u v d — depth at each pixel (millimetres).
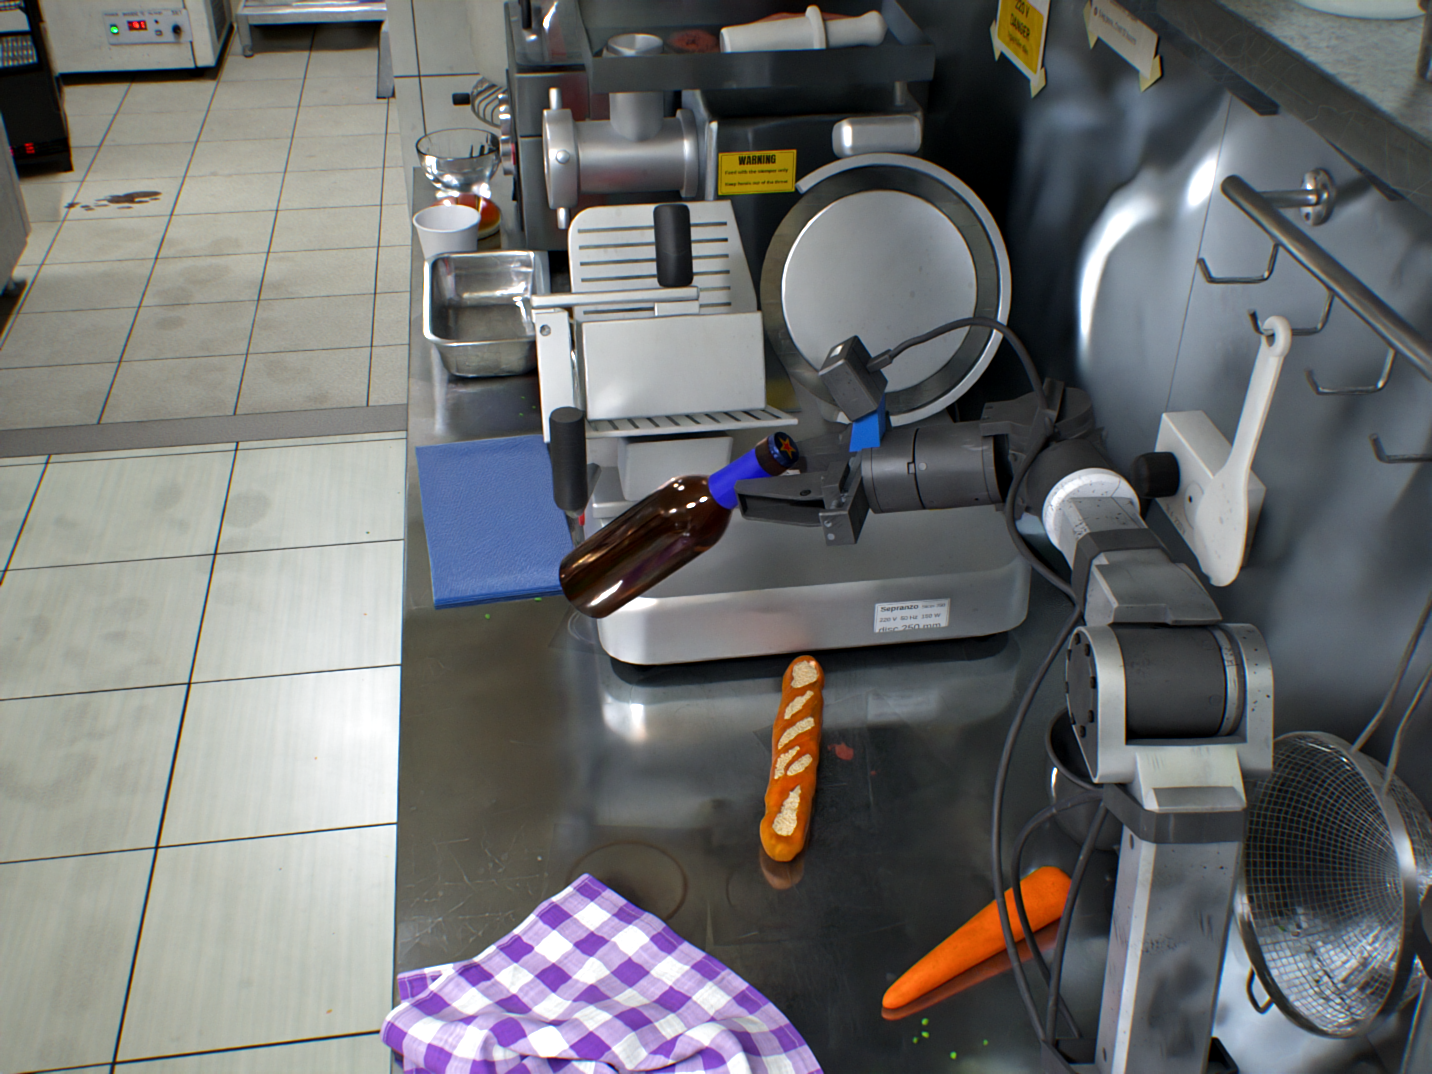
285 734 2597
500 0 2522
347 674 2729
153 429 3420
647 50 1738
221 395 3550
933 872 1209
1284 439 1132
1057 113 1527
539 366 1289
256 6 5603
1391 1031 1051
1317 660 1110
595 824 1248
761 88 1803
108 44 5252
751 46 1697
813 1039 1078
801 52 1677
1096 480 920
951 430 1025
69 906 2282
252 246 4235
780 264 1538
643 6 1852
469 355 1826
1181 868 766
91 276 4068
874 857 1221
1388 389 993
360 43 5756
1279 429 1138
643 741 1331
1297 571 1128
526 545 1567
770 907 1177
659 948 1141
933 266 1557
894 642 1417
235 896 2301
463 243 2020
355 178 4652
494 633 1453
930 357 1573
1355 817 976
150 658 2760
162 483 3238
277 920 2263
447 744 1325
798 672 1376
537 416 1789
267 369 3655
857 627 1394
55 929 2245
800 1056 1064
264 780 2505
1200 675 777
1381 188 949
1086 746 795
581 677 1401
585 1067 1053
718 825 1248
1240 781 769
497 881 1196
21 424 3433
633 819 1253
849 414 1020
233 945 2224
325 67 5519
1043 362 1622
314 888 2315
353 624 2848
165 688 2693
